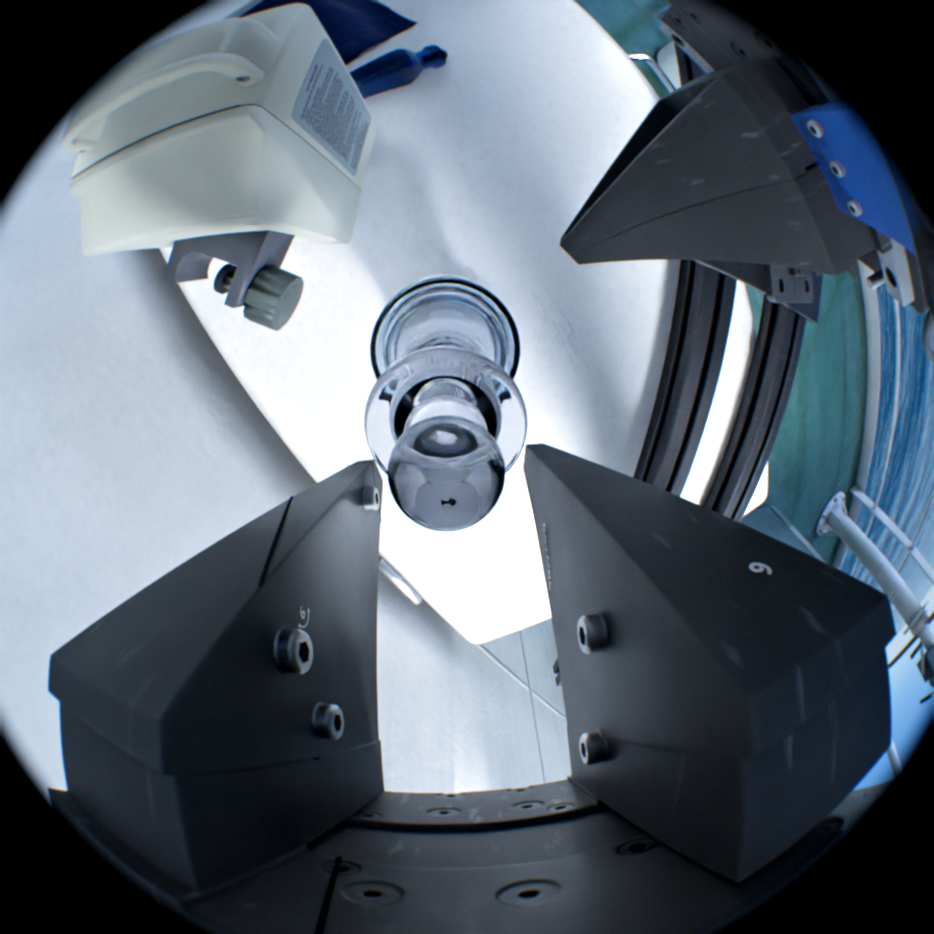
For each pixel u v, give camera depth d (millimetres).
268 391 289
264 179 87
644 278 251
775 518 1060
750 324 266
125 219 77
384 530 369
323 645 50
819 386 906
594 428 320
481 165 206
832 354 834
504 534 377
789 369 247
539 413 312
